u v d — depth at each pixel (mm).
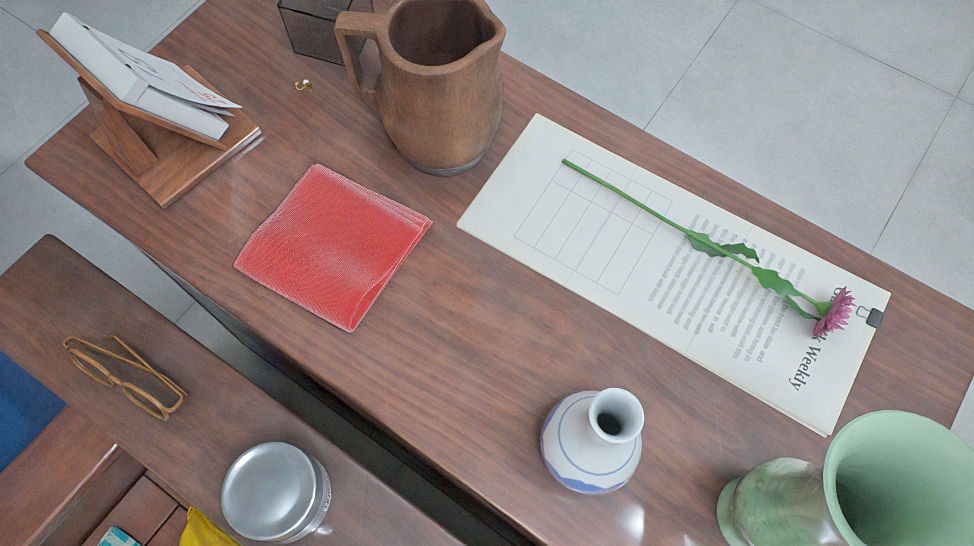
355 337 694
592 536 623
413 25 679
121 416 682
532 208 751
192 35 840
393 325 699
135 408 685
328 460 667
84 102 1761
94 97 660
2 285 735
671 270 723
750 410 669
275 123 793
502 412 666
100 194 755
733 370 682
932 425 426
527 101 807
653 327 699
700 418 665
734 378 679
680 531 626
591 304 710
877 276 724
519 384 677
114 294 731
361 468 665
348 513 648
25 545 889
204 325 1534
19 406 1200
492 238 736
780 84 1799
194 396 690
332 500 653
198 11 854
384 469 1417
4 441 1173
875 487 483
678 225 726
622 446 556
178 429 678
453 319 702
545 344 693
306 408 1464
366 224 736
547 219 746
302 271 699
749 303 710
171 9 1880
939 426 425
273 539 584
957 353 693
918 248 1620
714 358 687
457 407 667
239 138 770
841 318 656
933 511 437
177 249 730
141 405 681
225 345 1517
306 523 599
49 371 699
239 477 594
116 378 663
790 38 1857
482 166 773
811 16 1886
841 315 654
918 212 1656
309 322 700
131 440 673
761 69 1818
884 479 470
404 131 689
